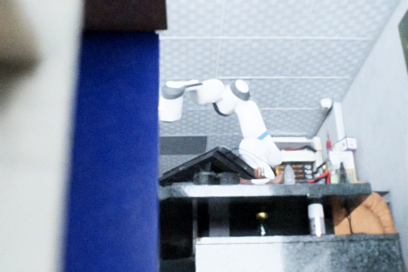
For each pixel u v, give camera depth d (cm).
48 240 29.8
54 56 34.6
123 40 126.0
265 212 202.6
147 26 125.0
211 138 568.3
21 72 34.0
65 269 104.5
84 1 115.5
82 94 120.0
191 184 190.1
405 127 348.4
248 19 372.8
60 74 34.0
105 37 126.2
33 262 29.3
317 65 433.2
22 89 33.5
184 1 352.5
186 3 354.5
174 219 209.0
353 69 440.2
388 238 179.7
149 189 111.6
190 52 411.0
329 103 487.4
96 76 121.9
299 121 533.5
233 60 423.4
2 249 29.5
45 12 35.9
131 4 117.1
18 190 30.9
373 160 409.7
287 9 362.9
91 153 114.4
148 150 115.1
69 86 34.8
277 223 219.3
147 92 120.6
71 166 113.1
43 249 29.6
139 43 125.7
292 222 218.5
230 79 451.7
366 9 363.9
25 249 29.6
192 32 386.1
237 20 373.6
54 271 30.0
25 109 33.0
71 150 114.5
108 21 122.7
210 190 183.2
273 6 359.5
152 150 115.1
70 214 108.9
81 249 106.2
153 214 109.5
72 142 115.3
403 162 352.1
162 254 275.4
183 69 434.4
